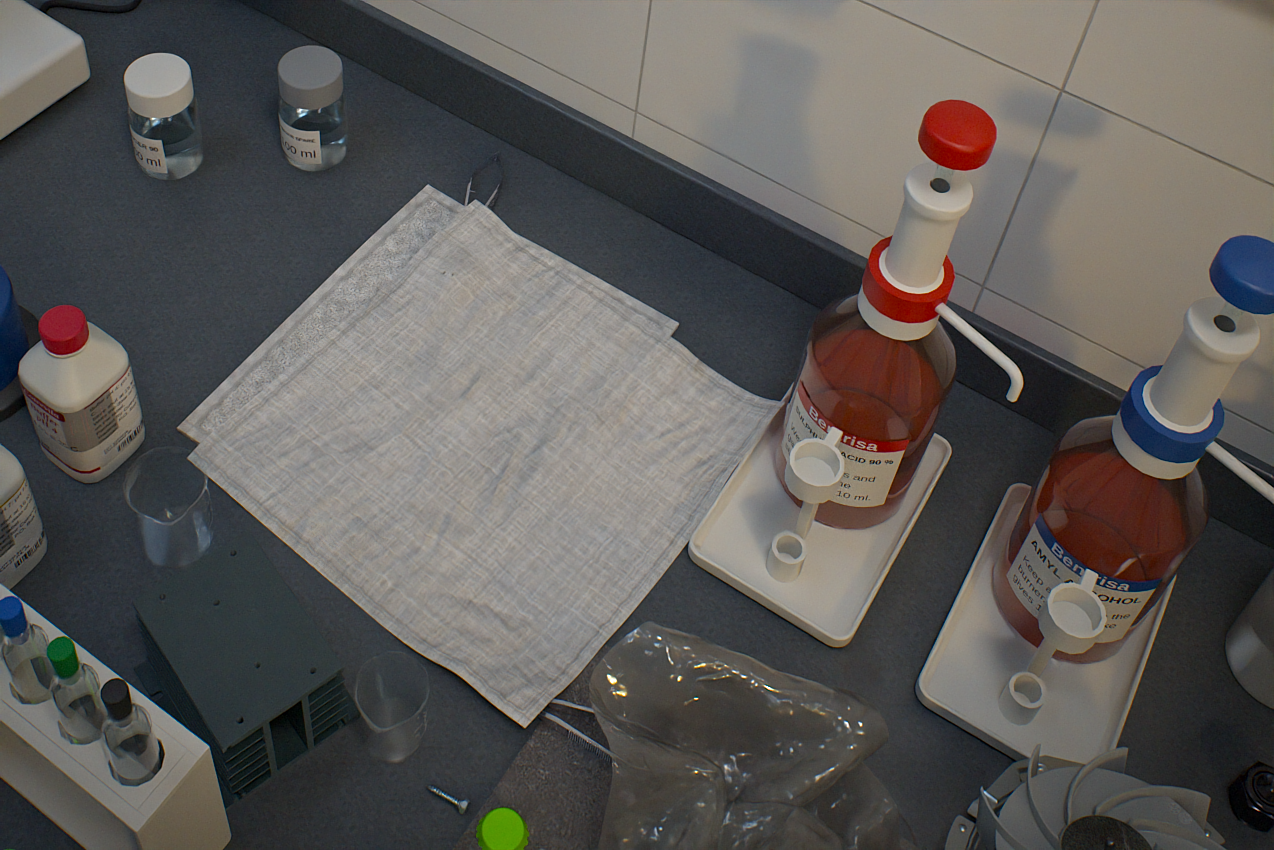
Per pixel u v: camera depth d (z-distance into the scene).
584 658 0.964
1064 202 1.006
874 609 1.008
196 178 1.245
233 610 0.891
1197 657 0.999
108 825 0.868
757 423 1.095
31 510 0.953
